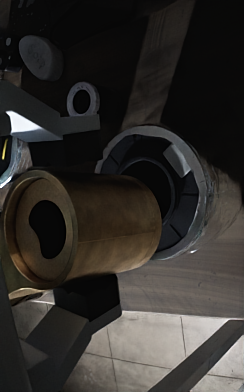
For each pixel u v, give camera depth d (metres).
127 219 0.118
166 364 1.539
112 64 0.486
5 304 0.087
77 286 0.129
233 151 0.402
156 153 0.348
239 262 0.411
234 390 1.358
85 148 0.114
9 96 0.091
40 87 0.573
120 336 1.676
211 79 0.408
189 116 0.429
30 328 2.077
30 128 0.103
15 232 0.125
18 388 0.090
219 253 0.424
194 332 1.444
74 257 0.102
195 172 0.326
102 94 0.451
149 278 0.486
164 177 0.446
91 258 0.107
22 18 0.586
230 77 0.395
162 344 1.541
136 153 0.361
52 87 0.557
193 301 0.450
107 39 0.487
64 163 0.110
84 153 0.114
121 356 1.685
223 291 0.425
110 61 0.488
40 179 0.116
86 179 0.115
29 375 0.101
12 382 0.088
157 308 0.483
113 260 0.117
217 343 0.807
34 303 2.025
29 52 0.542
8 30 0.610
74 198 0.104
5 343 0.087
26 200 0.121
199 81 0.417
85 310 0.120
